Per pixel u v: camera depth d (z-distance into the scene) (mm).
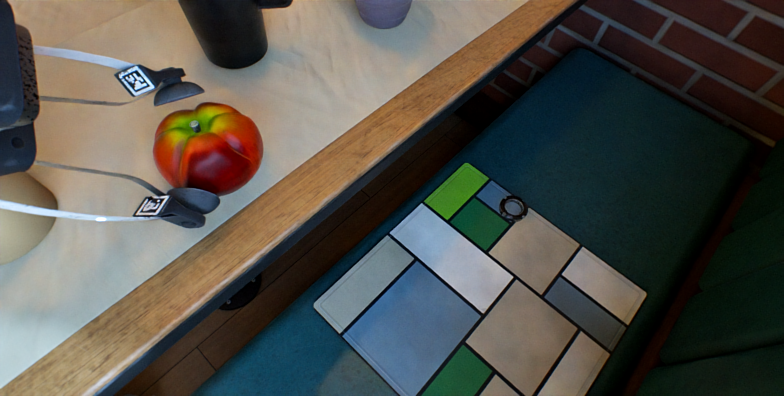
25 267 330
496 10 544
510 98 1239
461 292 629
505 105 1271
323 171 397
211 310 343
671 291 661
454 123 1428
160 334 312
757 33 739
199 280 335
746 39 756
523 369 577
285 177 391
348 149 413
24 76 163
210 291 331
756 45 751
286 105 437
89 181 375
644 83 903
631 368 675
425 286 630
